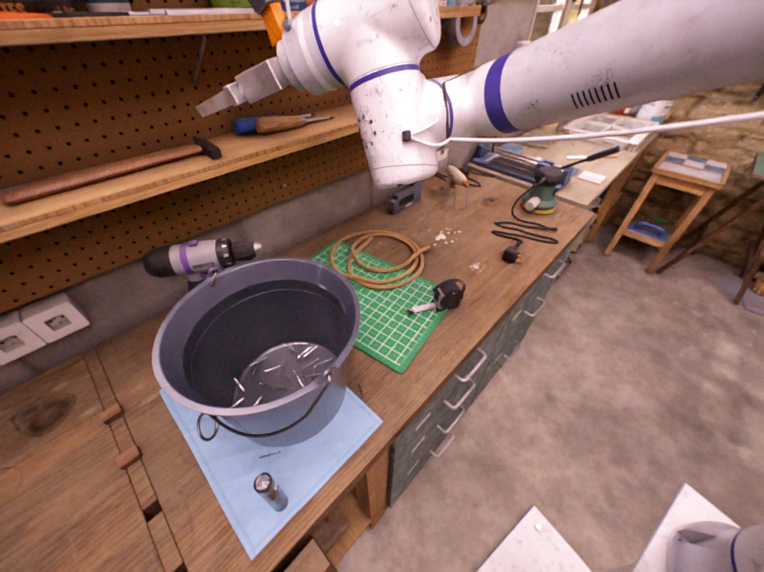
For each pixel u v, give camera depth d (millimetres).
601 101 327
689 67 262
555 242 1042
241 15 477
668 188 2405
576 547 1148
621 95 311
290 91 746
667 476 1318
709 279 2230
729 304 2051
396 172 425
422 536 1167
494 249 1020
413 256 958
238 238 882
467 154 1575
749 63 240
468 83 439
